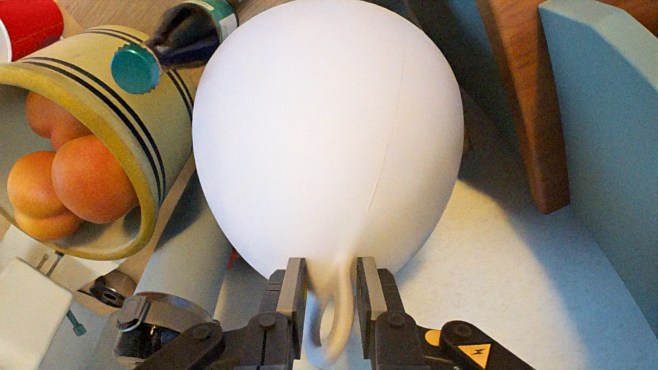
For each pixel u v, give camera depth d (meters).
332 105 0.129
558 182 0.242
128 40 0.265
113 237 0.301
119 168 0.217
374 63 0.139
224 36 0.244
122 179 0.219
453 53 0.420
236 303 0.497
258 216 0.133
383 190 0.128
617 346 0.183
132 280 0.597
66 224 0.254
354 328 0.343
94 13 0.274
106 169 0.209
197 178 0.363
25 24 0.219
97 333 0.729
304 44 0.141
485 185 0.370
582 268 0.240
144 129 0.236
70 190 0.200
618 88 0.119
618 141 0.138
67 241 0.287
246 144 0.136
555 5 0.144
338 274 0.122
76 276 0.465
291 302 0.098
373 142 0.128
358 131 0.128
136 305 0.228
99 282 0.550
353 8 0.156
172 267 0.265
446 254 0.340
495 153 0.394
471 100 0.500
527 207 0.315
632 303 0.194
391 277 0.118
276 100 0.133
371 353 0.092
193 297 0.257
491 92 0.331
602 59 0.121
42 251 0.423
